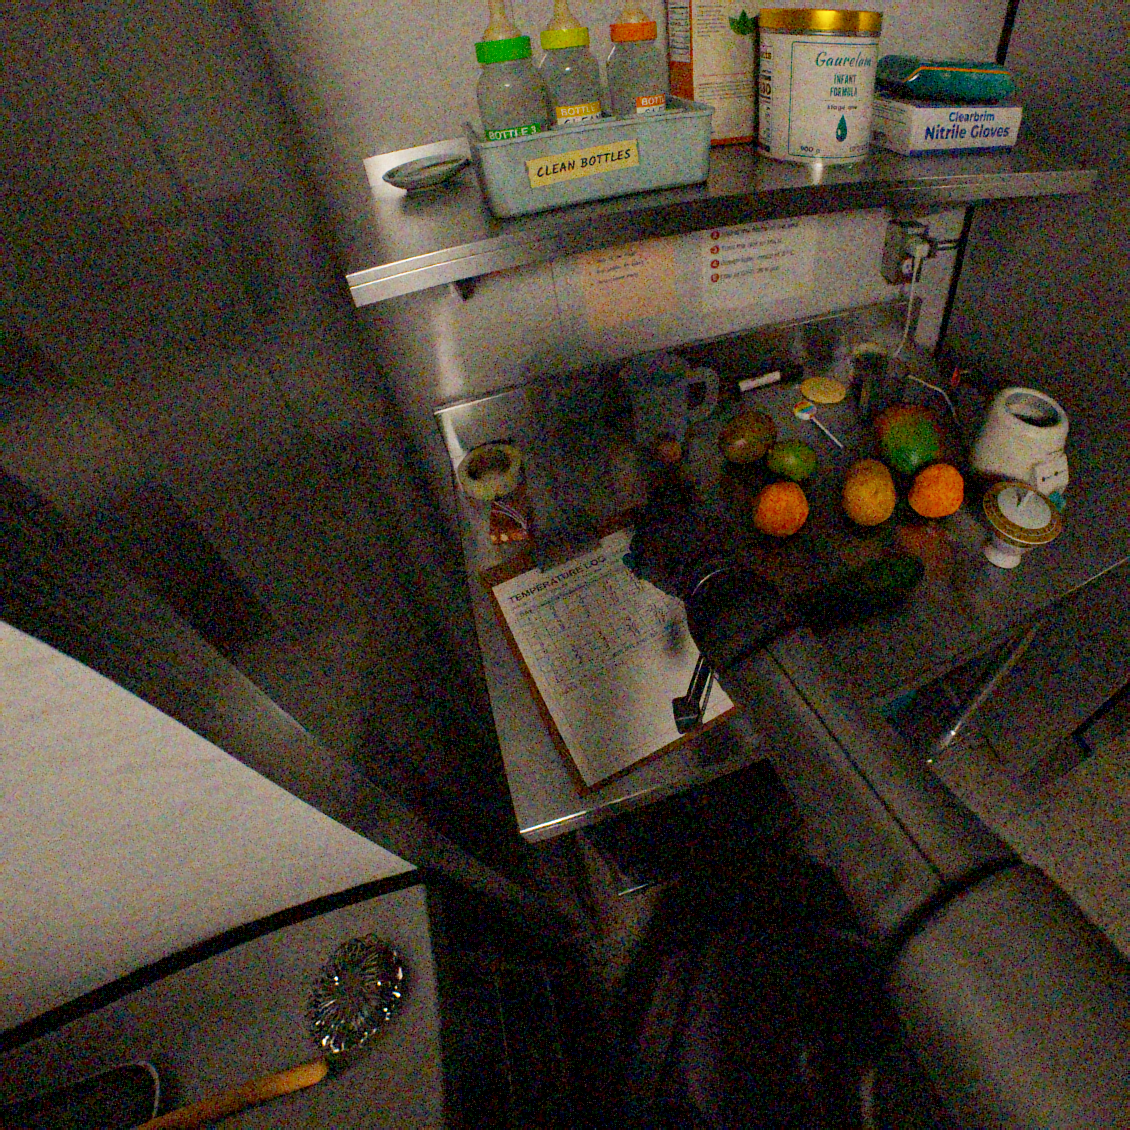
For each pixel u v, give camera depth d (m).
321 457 0.454
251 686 0.253
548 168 0.456
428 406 0.852
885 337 1.070
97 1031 0.389
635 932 1.113
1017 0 0.734
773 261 0.906
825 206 0.534
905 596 0.680
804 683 0.326
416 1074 0.363
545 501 0.822
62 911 0.325
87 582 0.185
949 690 1.495
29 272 0.180
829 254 0.935
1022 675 1.106
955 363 0.935
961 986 0.162
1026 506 0.654
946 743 1.162
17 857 0.274
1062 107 0.691
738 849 1.041
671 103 0.545
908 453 0.774
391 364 0.785
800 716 0.307
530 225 0.460
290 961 0.413
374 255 0.443
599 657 0.638
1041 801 1.246
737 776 1.148
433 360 0.809
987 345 0.992
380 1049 0.373
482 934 0.758
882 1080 0.279
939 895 0.192
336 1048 0.358
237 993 0.399
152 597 0.200
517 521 0.766
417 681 0.551
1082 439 0.842
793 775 0.290
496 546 0.765
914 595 0.680
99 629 0.200
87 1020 0.393
